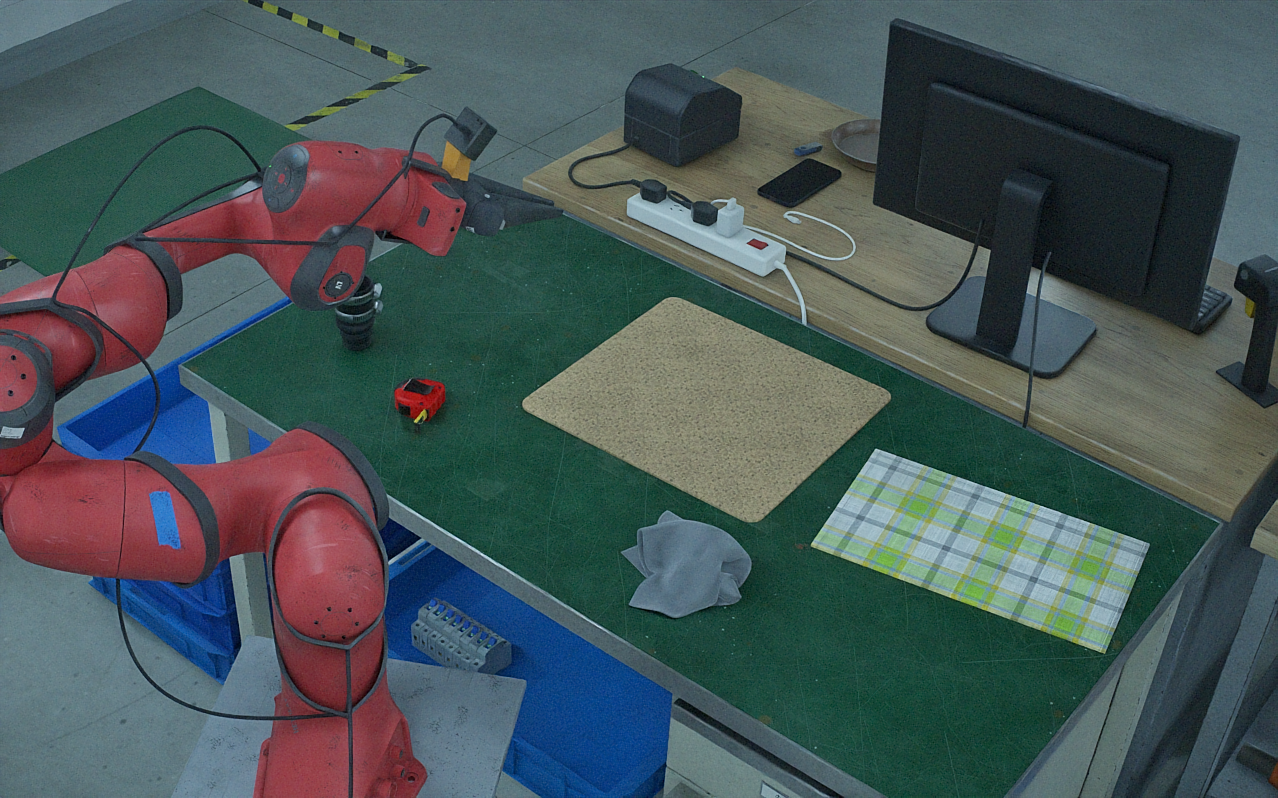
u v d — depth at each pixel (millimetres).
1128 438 2310
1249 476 2248
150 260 1643
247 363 2381
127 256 1632
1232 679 2316
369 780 1692
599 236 2694
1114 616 2009
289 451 1604
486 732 1847
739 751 1901
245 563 2581
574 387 2355
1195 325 2524
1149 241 2285
